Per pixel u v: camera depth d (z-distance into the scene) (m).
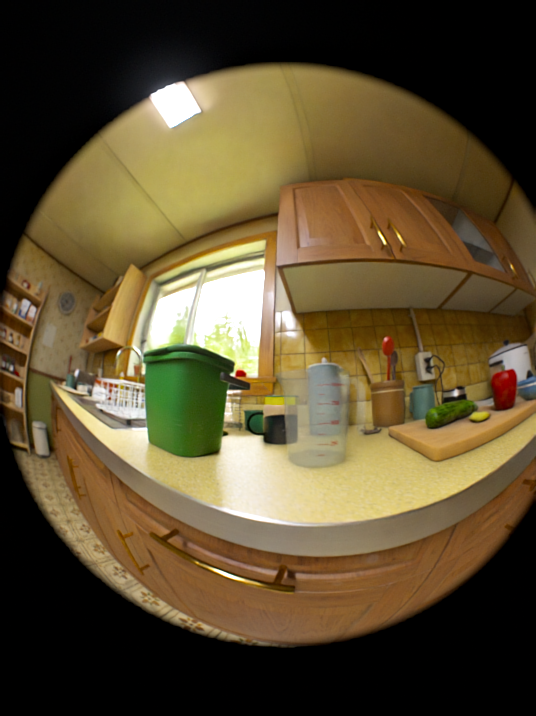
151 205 0.771
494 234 0.349
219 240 1.156
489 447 0.098
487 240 0.363
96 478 0.189
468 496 0.056
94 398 0.669
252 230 1.100
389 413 0.481
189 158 0.517
